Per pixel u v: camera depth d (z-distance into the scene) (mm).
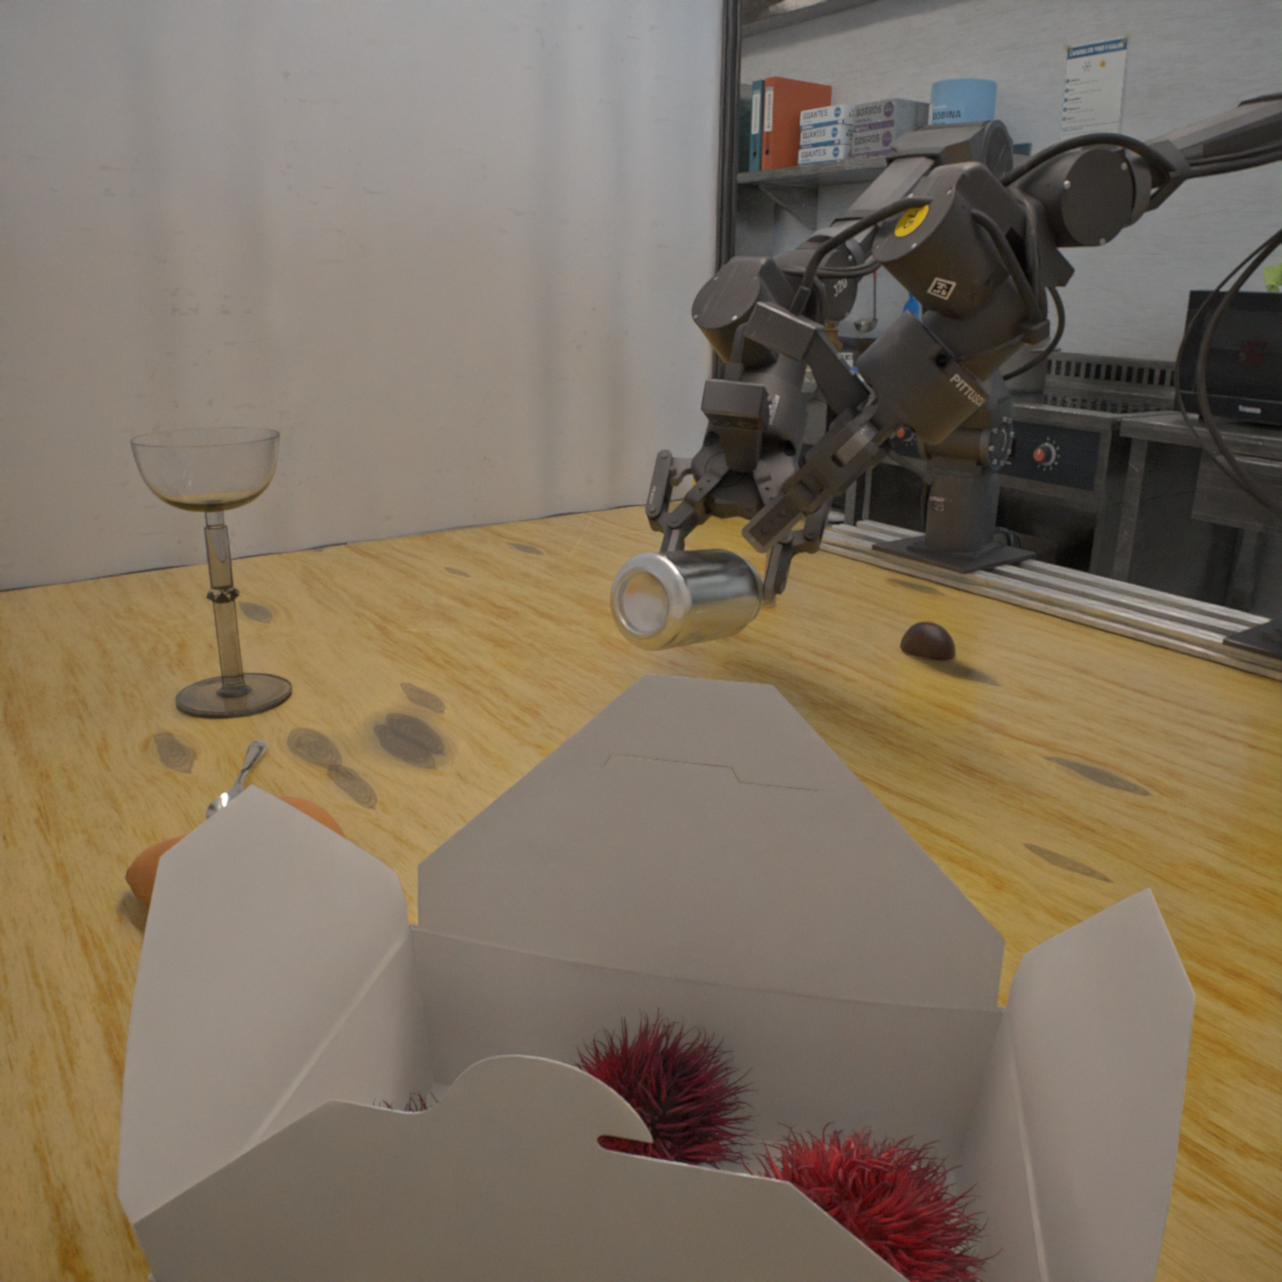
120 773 664
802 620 990
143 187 1040
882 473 3124
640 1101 331
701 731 357
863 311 3962
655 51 1332
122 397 1084
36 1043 422
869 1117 368
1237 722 762
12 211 977
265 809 326
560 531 1338
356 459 1250
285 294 1146
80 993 454
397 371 1246
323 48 1105
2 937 491
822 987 364
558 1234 203
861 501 3195
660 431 1493
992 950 349
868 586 1107
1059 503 3315
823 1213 183
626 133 1345
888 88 3675
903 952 356
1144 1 2850
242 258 1115
